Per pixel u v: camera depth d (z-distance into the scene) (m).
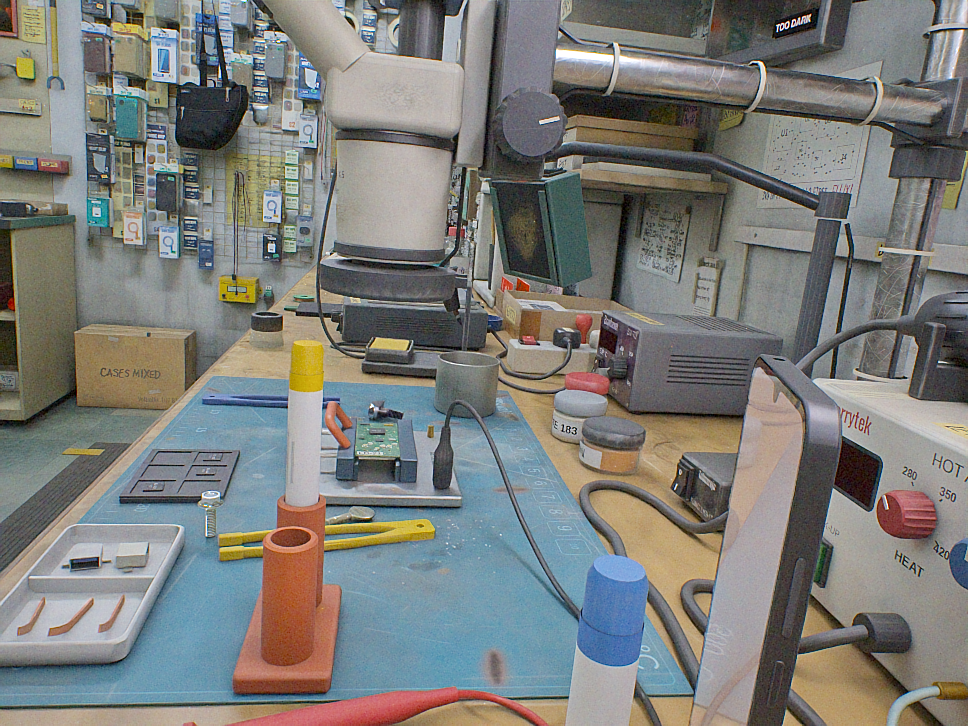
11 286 2.658
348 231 0.468
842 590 0.375
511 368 0.905
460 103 0.442
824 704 0.320
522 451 0.606
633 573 0.162
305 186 3.005
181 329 3.041
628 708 0.167
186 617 0.337
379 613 0.355
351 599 0.364
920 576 0.321
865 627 0.329
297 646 0.295
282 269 3.071
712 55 0.693
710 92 0.464
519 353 0.887
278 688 0.290
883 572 0.345
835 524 0.385
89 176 2.812
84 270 2.966
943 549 0.309
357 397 0.718
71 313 2.924
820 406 0.172
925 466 0.322
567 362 0.862
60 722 0.270
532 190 0.762
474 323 0.984
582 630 0.165
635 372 0.738
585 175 0.937
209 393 0.686
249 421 0.617
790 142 0.845
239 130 2.921
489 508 0.488
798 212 0.822
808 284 0.701
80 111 2.827
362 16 2.863
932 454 0.319
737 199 0.967
